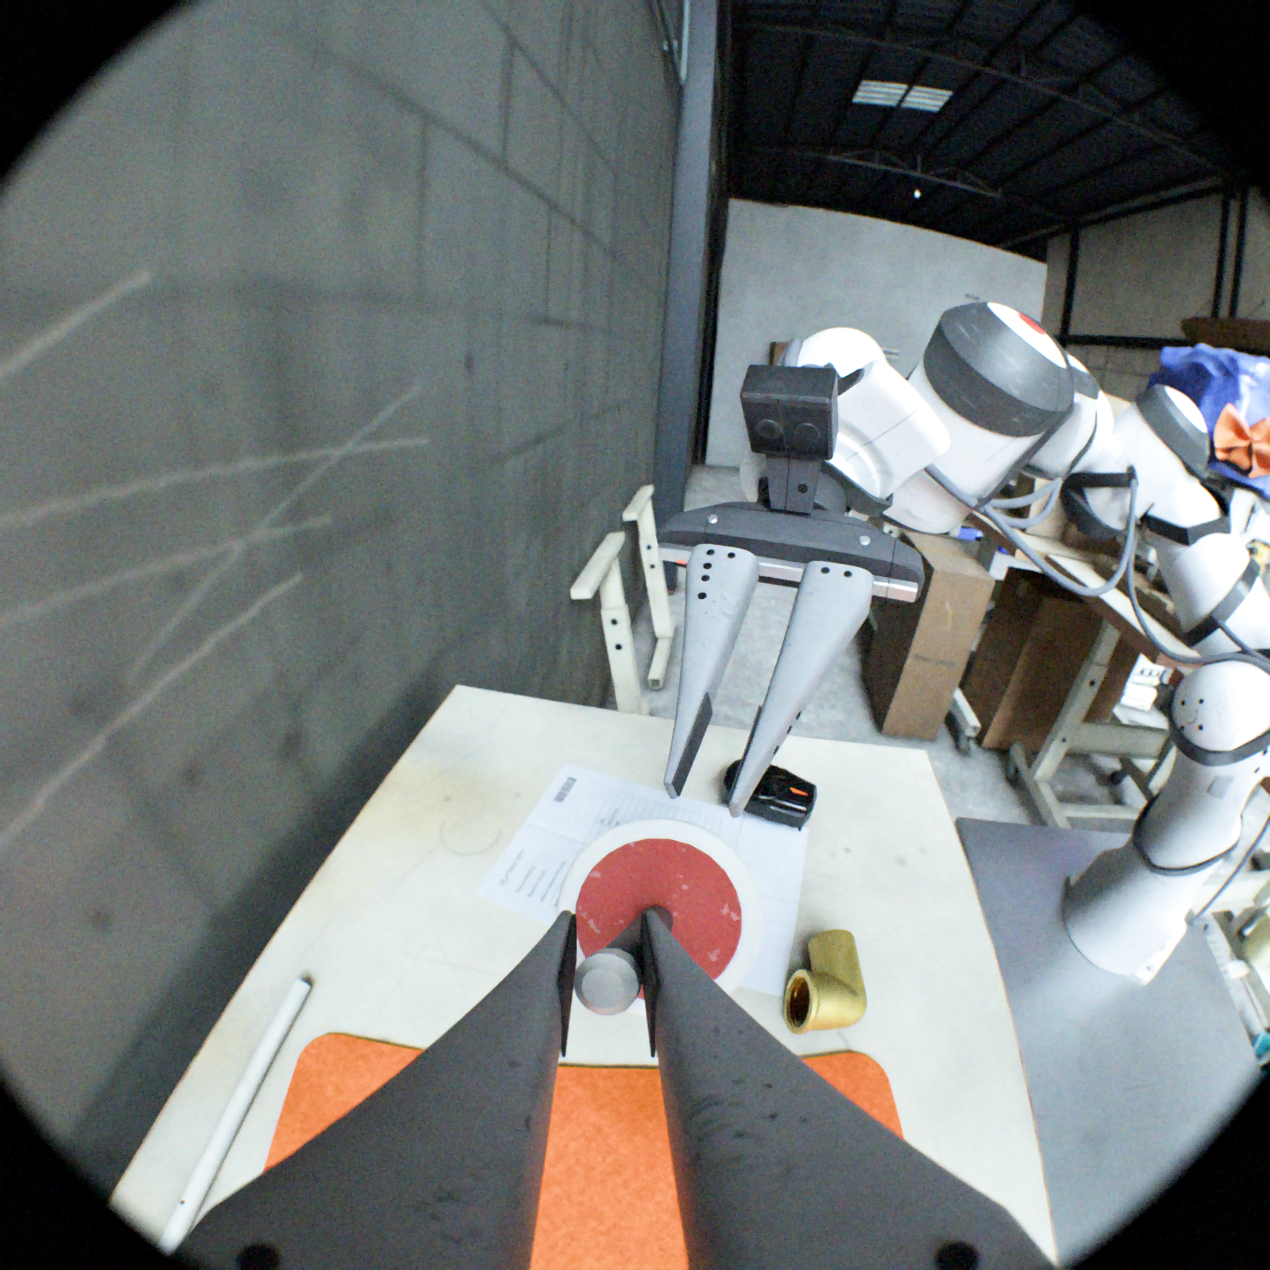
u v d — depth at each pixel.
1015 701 1.642
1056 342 0.257
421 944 0.336
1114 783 1.532
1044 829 0.637
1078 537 1.405
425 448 0.530
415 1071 0.063
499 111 0.478
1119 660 1.499
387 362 0.432
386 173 0.344
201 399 0.250
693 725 0.232
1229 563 0.354
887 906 0.379
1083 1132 0.272
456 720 0.565
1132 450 0.425
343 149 0.286
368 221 0.347
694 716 0.233
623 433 1.619
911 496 0.345
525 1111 0.060
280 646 0.362
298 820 0.393
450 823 0.440
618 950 0.126
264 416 0.306
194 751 0.282
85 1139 0.138
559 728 0.566
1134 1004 0.374
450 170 0.432
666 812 0.469
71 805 0.187
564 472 1.056
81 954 0.178
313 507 0.377
